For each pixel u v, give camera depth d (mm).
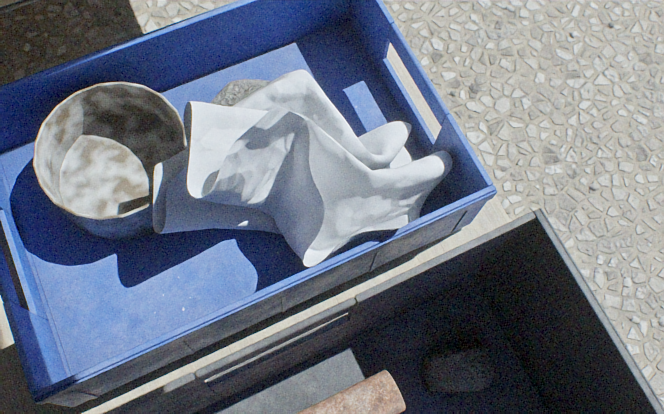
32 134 569
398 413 487
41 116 553
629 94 934
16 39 911
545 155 889
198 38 558
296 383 510
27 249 537
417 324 532
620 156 895
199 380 373
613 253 842
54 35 916
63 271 532
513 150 889
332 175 511
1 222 520
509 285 484
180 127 553
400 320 533
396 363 520
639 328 807
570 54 953
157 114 572
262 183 500
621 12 988
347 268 501
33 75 510
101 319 519
